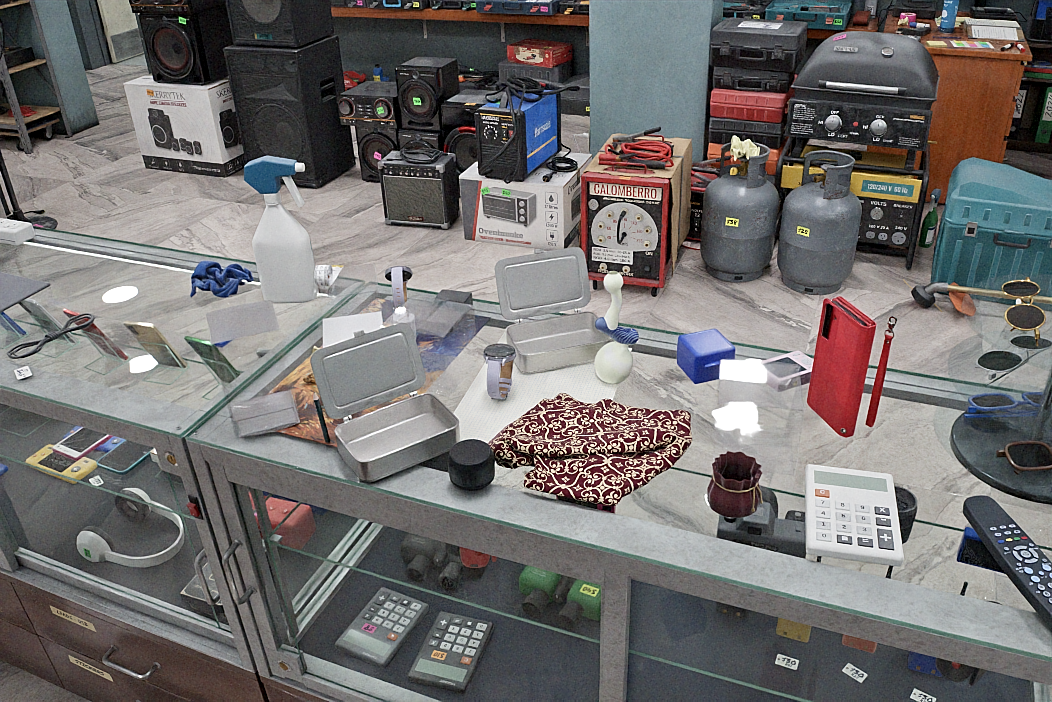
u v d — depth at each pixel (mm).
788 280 3506
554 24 5318
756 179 3375
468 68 6033
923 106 3340
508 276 1363
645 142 3482
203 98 4681
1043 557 921
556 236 3858
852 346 1090
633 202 3300
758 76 3785
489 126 3699
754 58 3727
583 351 1315
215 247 4085
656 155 3261
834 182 3235
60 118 5753
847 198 3285
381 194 4578
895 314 3306
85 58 7465
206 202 4592
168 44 4695
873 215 3555
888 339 1095
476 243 4001
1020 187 3202
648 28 3982
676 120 4147
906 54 3345
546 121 3865
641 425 1179
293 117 4529
